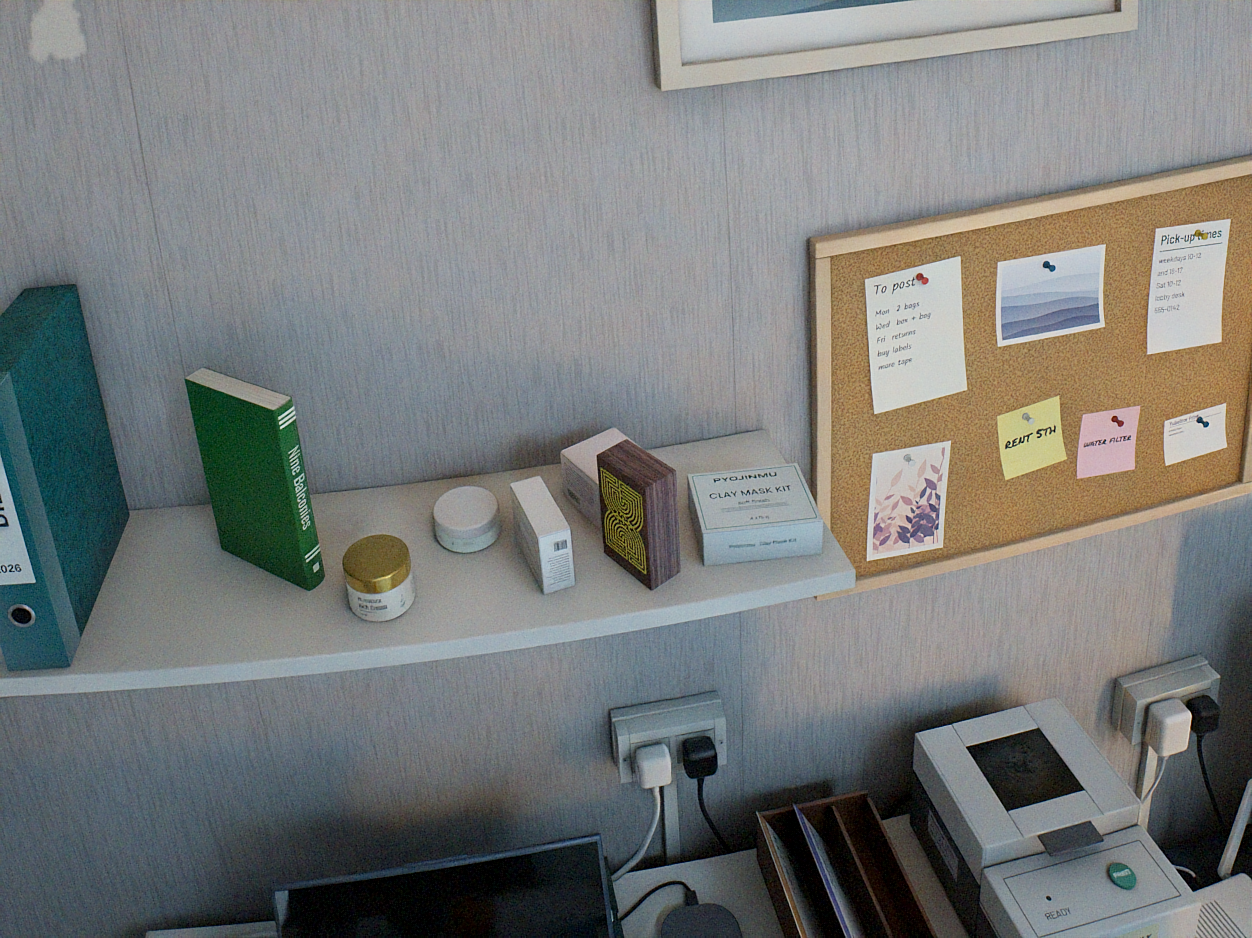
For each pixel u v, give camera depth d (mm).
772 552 699
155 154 804
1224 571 960
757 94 835
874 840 876
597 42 819
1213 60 868
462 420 857
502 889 753
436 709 902
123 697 876
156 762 890
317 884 745
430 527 792
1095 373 893
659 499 681
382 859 927
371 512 820
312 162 815
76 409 755
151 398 834
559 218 837
